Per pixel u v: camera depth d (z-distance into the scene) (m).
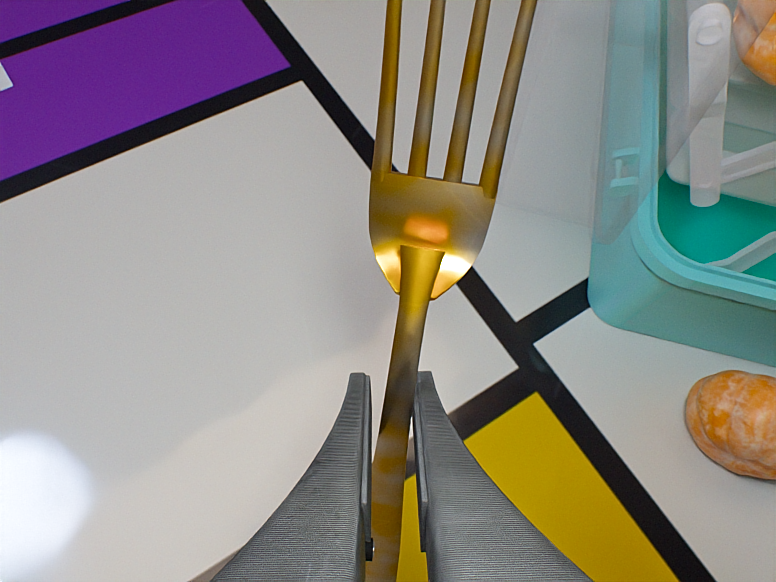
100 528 0.256
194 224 0.327
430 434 0.113
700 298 0.267
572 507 0.276
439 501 0.099
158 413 0.280
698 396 0.269
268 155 0.352
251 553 0.091
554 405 0.297
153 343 0.295
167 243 0.320
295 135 0.360
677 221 0.351
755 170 0.374
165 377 0.288
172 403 0.282
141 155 0.345
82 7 0.395
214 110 0.364
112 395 0.282
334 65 0.389
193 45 0.387
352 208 0.340
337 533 0.094
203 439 0.276
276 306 0.309
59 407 0.277
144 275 0.311
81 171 0.336
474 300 0.320
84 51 0.377
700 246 0.344
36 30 0.382
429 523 0.097
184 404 0.282
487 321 0.315
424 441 0.112
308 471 0.106
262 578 0.087
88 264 0.311
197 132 0.355
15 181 0.330
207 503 0.264
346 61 0.391
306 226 0.332
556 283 0.329
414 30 0.410
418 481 0.108
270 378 0.292
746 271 0.339
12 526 0.253
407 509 0.269
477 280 0.325
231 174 0.344
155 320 0.300
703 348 0.315
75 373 0.285
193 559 0.253
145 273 0.311
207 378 0.289
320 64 0.388
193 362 0.292
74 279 0.307
